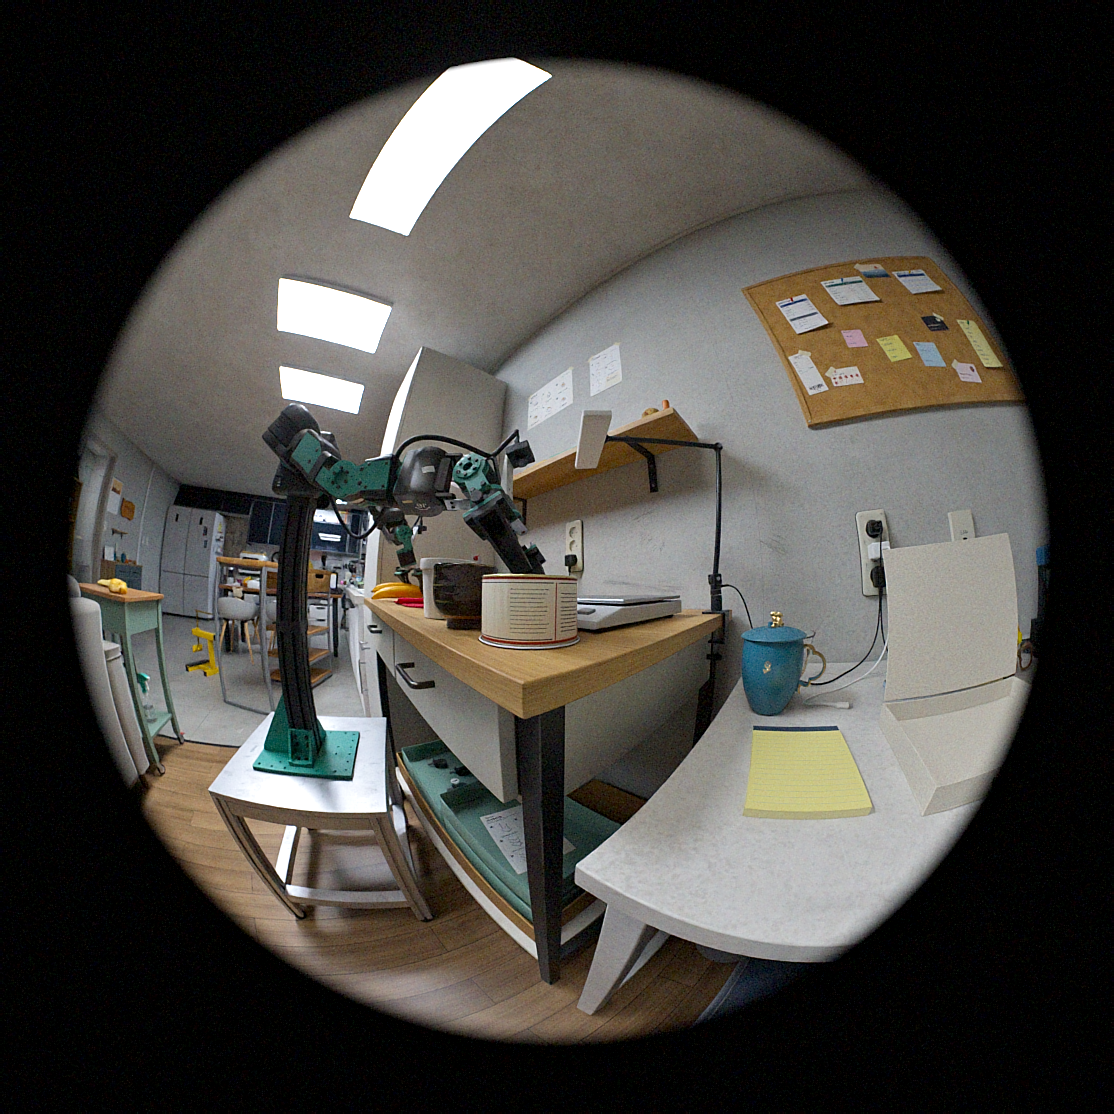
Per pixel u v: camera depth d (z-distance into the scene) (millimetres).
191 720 439
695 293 636
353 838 448
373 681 994
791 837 77
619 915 92
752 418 546
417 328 1187
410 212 468
